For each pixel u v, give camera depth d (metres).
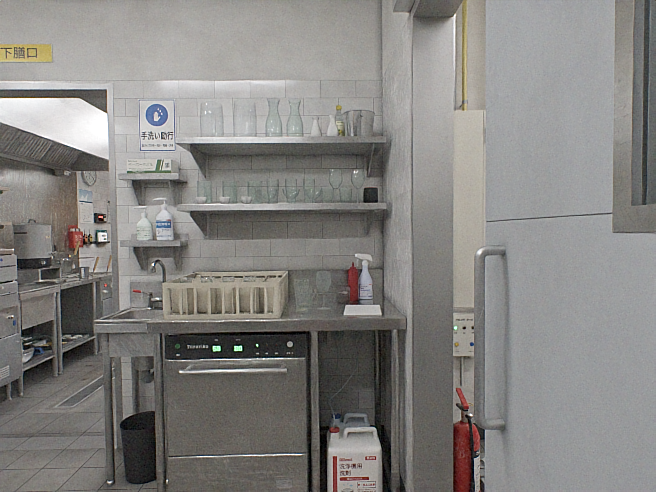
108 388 2.040
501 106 0.711
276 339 1.789
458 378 2.461
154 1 2.339
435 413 1.646
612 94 0.443
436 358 1.638
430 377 1.640
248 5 2.353
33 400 3.134
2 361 2.999
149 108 2.355
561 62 0.535
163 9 2.342
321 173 2.397
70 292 4.319
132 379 2.343
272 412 1.799
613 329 0.445
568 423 0.528
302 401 1.801
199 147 2.153
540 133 0.587
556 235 0.550
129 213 2.376
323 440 2.451
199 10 2.347
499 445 0.735
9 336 3.075
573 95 0.510
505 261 0.703
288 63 2.370
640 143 0.421
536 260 0.602
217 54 2.358
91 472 2.175
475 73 2.400
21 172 4.197
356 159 2.399
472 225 1.705
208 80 2.362
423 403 1.643
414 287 1.626
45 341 3.969
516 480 0.672
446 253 1.625
